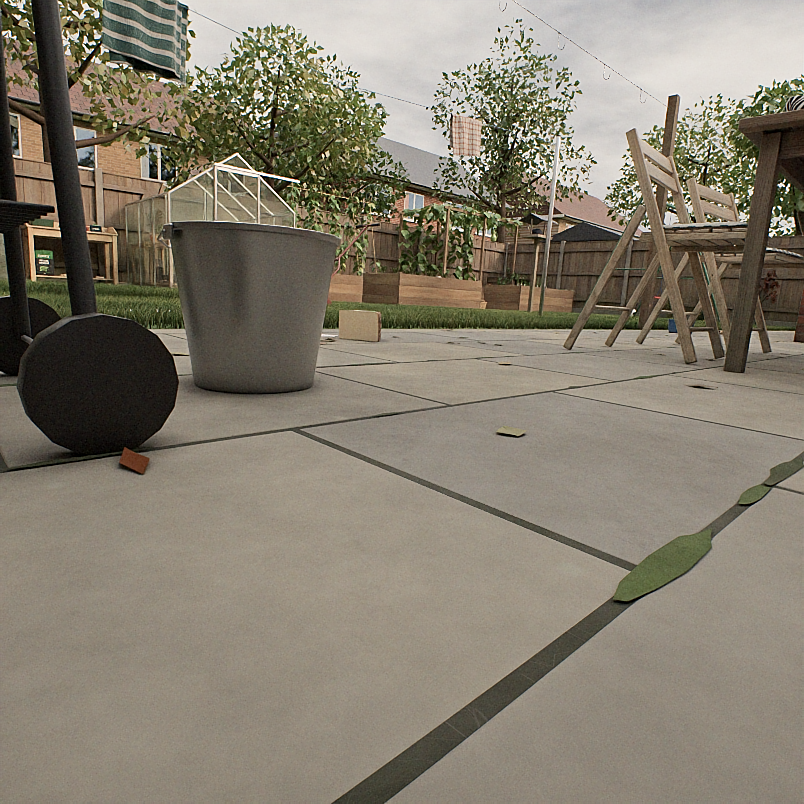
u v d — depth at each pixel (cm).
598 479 53.6
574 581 33.4
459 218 1180.0
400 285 809.2
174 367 55.1
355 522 40.3
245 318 81.8
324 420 71.4
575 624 28.9
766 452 68.1
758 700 23.5
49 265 746.9
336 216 997.7
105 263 815.9
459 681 24.0
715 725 22.0
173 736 20.0
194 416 69.4
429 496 46.5
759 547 39.5
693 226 179.4
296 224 1037.5
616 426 78.3
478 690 23.5
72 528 36.4
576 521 42.7
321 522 39.9
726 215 264.1
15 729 19.8
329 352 152.7
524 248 1466.3
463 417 78.4
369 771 19.1
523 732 21.2
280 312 83.4
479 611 29.6
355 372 117.2
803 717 22.6
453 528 40.2
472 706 22.6
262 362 84.8
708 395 113.9
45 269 744.5
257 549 35.2
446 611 29.4
